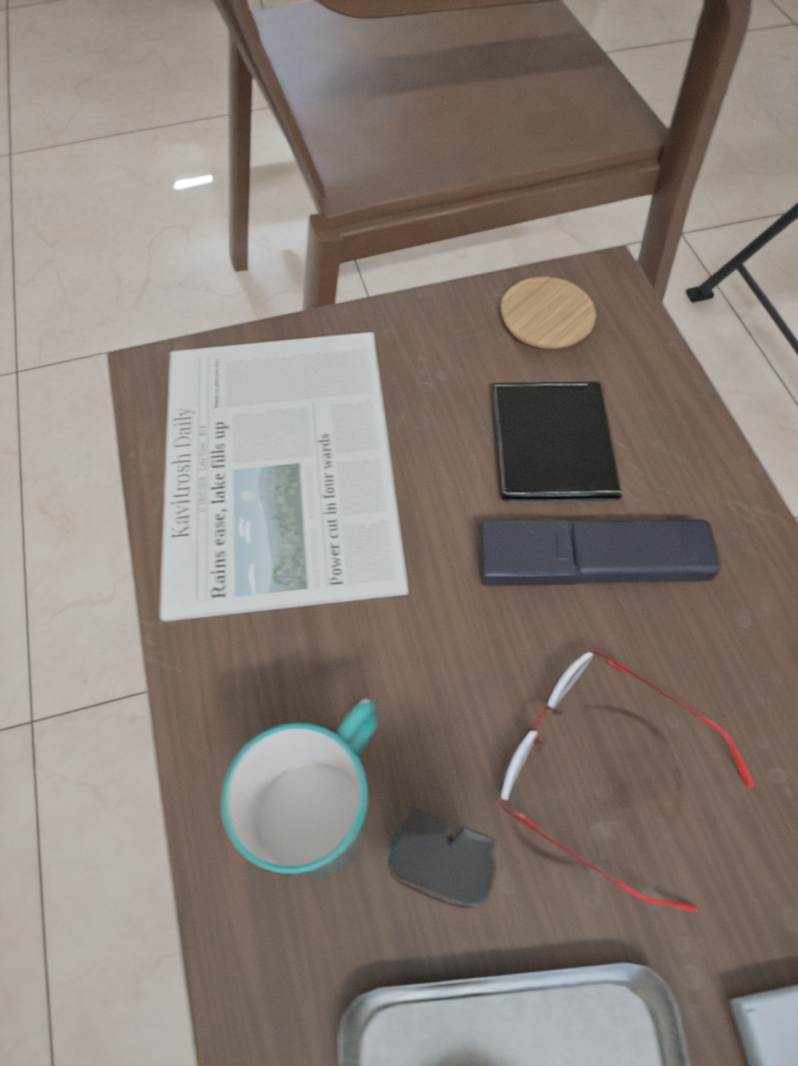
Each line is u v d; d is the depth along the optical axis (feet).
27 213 4.687
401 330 2.345
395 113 2.850
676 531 1.905
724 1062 1.429
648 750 1.720
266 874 1.598
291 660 1.828
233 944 1.533
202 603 1.877
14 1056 2.566
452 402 2.208
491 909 1.563
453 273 4.403
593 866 1.541
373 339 2.328
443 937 1.539
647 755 1.715
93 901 2.806
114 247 4.528
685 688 1.790
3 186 4.818
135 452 2.127
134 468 2.100
